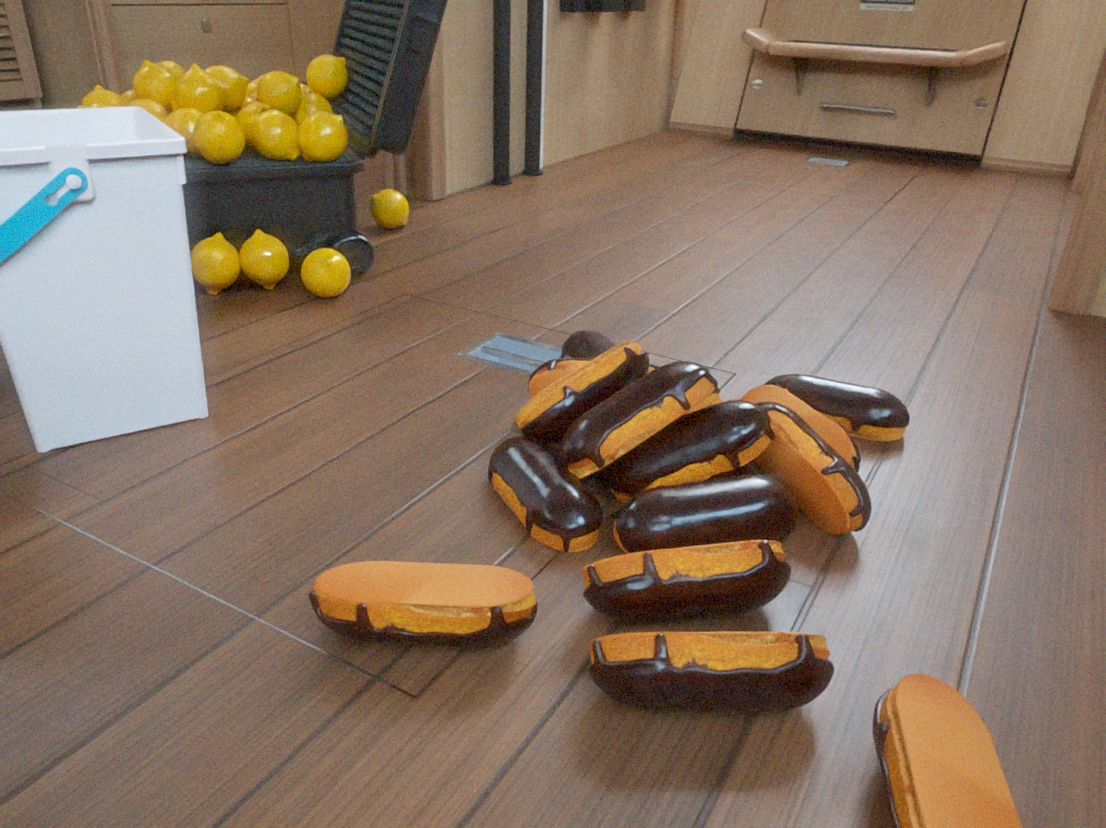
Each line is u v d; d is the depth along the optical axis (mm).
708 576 533
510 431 786
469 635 504
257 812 423
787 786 446
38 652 516
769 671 460
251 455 733
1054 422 837
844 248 1377
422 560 609
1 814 417
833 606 577
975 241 1441
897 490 714
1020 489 721
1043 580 610
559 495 624
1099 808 440
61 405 718
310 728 471
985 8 2047
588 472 651
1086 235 1083
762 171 1932
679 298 1134
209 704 484
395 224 1381
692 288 1172
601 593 530
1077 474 747
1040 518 682
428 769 449
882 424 779
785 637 469
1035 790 448
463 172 1661
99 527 633
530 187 1711
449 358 932
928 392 891
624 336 1006
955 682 517
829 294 1167
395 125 1122
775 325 1054
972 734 434
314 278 1058
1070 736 482
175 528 634
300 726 472
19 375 691
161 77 1180
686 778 448
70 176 639
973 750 424
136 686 494
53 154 634
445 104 1561
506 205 1569
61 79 2006
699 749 466
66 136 794
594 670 474
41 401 708
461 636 505
